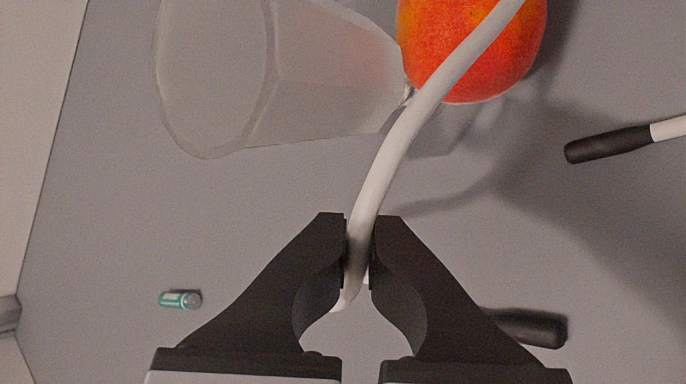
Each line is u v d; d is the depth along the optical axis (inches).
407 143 6.67
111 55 21.87
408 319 6.48
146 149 20.58
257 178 16.49
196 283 18.99
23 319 30.33
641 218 9.71
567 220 10.56
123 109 21.52
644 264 9.72
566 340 10.72
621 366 10.09
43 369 28.86
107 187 22.82
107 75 22.19
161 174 20.01
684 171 9.23
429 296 6.01
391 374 4.76
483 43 7.54
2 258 28.72
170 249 19.94
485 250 11.73
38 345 29.10
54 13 22.32
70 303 26.05
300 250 6.56
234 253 17.47
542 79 10.69
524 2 8.96
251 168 16.64
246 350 5.33
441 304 5.92
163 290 20.45
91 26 22.82
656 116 9.45
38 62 23.21
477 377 4.77
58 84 24.41
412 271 6.33
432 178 12.48
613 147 9.45
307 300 6.41
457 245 12.17
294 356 4.87
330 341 14.93
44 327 28.39
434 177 12.44
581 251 10.42
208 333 5.49
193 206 18.80
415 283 6.17
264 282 6.10
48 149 26.22
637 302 9.84
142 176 20.90
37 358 29.32
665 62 9.31
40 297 28.48
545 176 10.78
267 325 5.60
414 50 9.56
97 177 23.36
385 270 6.44
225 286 17.90
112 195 22.58
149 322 21.28
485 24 7.76
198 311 19.02
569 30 10.30
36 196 27.53
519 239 11.21
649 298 9.71
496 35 7.83
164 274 20.33
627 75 9.70
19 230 28.23
